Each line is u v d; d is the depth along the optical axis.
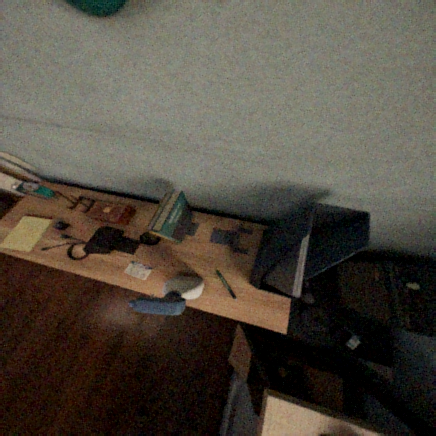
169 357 0.987
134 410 0.891
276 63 0.142
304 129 0.198
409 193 0.268
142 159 0.364
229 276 0.501
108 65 0.178
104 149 0.360
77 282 1.206
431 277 0.485
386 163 0.219
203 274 0.507
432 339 0.534
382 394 0.537
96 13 0.123
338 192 0.312
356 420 0.381
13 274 1.252
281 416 0.377
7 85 0.241
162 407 0.892
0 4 0.147
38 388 0.948
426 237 0.417
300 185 0.319
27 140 0.405
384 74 0.133
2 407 0.918
